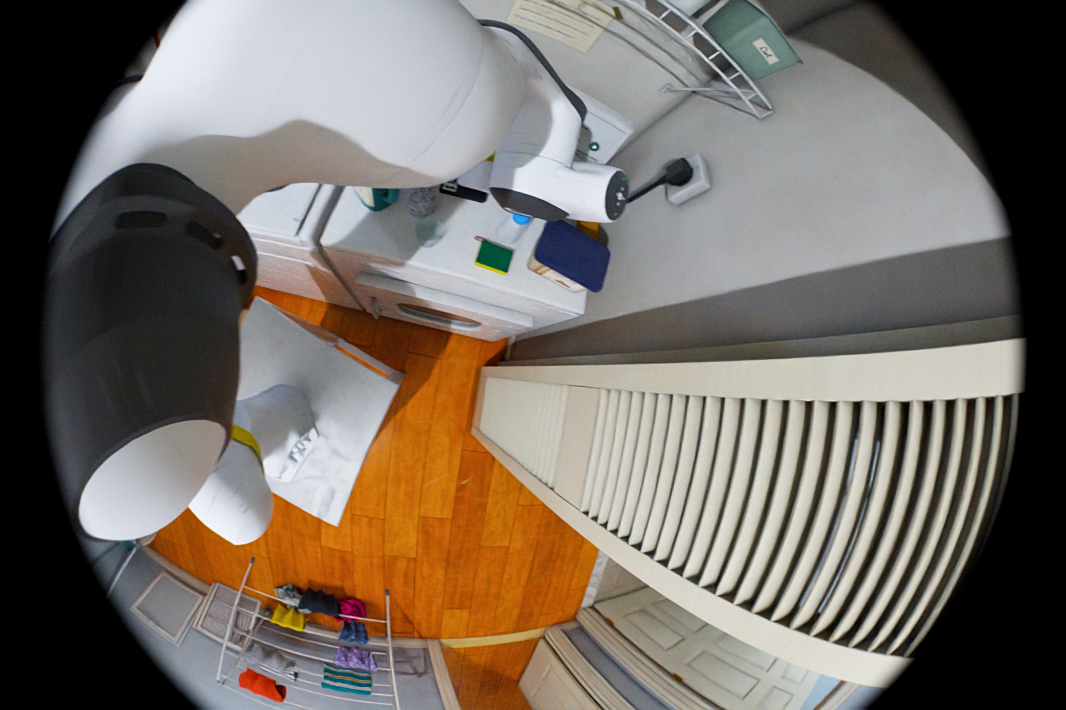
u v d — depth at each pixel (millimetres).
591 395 610
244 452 211
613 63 560
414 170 106
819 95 210
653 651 1103
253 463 217
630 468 470
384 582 1199
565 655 1279
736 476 279
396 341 1388
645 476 418
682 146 629
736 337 447
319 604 834
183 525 599
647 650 1124
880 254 187
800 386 228
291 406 424
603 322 860
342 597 1061
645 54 494
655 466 416
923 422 80
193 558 561
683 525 324
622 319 779
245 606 632
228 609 501
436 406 1451
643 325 696
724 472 304
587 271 646
